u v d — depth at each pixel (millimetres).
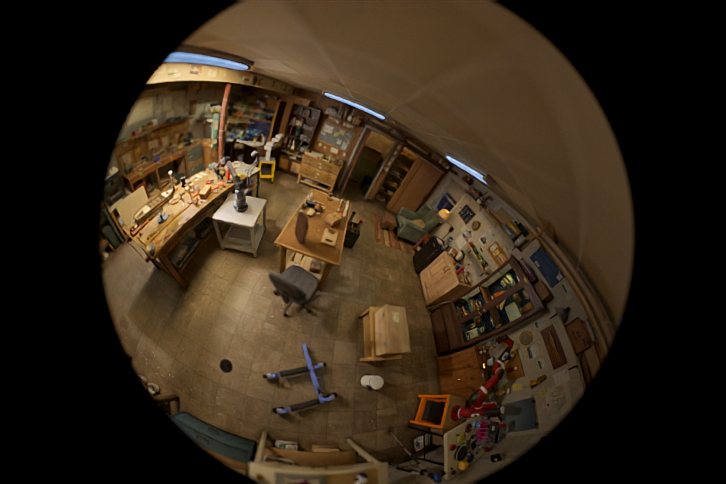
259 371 997
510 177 836
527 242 1556
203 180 1344
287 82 1915
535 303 1005
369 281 2619
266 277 1810
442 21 94
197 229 1364
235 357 957
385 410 1153
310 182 3864
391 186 5275
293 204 3118
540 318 1031
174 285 937
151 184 1021
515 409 583
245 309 1382
